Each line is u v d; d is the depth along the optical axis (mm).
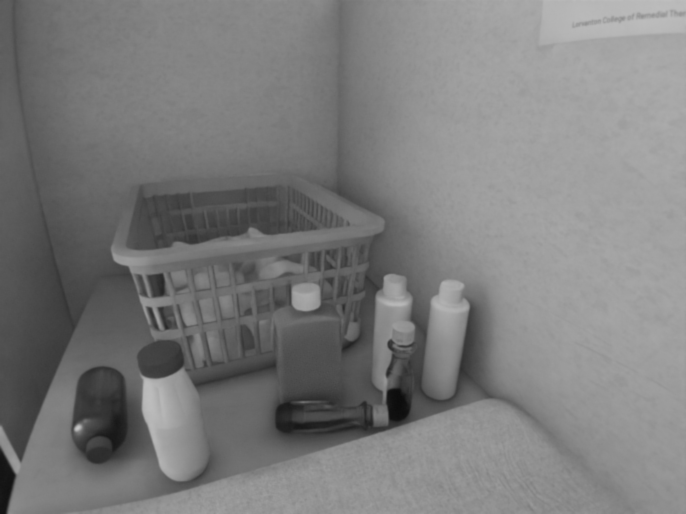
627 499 344
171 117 836
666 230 296
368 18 746
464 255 561
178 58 797
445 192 585
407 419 496
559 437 427
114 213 861
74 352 601
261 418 492
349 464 372
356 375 577
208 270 475
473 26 477
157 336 489
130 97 790
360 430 478
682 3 246
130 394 520
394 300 491
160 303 466
